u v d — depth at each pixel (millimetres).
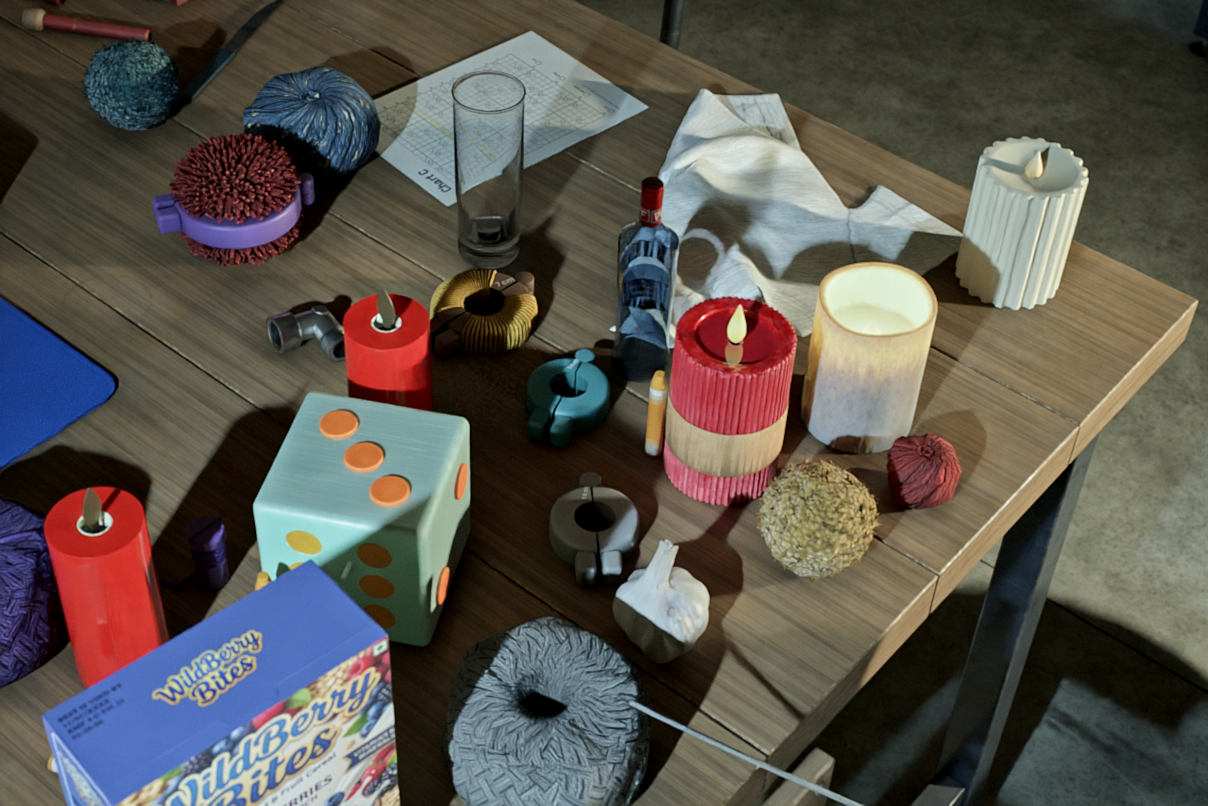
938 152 2719
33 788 973
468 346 1235
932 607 1135
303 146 1336
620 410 1207
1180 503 2200
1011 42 2955
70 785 787
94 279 1284
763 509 1093
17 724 1003
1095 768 1909
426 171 1392
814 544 1064
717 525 1134
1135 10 3045
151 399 1196
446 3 1574
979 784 1710
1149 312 1305
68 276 1286
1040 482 1202
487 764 918
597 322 1272
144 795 746
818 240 1347
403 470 1015
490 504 1140
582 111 1460
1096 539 2150
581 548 1090
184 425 1180
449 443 1033
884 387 1144
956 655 2012
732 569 1108
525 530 1125
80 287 1277
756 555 1117
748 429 1101
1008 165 1265
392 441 1032
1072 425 1215
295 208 1282
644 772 969
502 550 1112
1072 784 1892
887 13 3006
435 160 1403
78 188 1360
